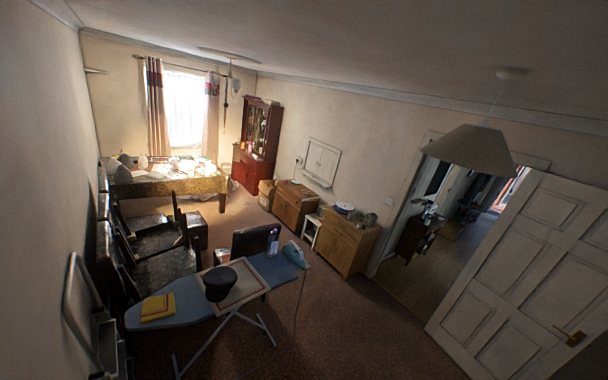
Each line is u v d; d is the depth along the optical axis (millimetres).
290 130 4212
